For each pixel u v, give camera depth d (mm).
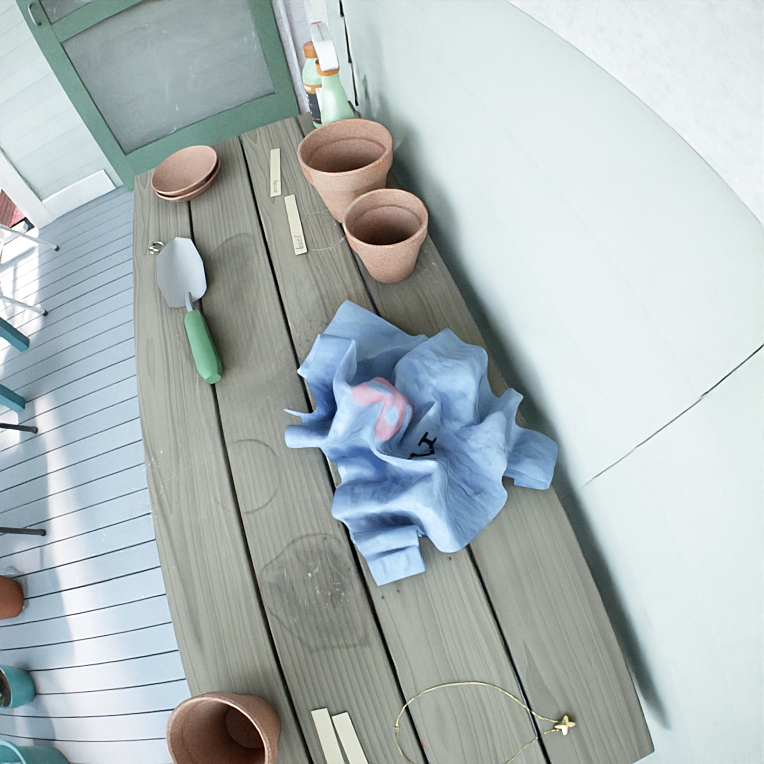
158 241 683
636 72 171
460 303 571
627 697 361
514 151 359
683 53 138
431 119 505
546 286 391
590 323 341
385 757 366
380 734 377
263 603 445
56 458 1429
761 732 189
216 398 563
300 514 481
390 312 575
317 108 712
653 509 328
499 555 442
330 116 613
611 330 316
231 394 551
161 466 520
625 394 321
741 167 140
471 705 381
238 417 537
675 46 140
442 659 404
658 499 309
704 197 185
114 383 1535
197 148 732
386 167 558
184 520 490
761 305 172
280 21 1590
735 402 206
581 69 230
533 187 353
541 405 509
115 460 1403
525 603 418
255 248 648
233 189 713
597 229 283
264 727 318
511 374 571
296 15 1599
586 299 336
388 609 431
